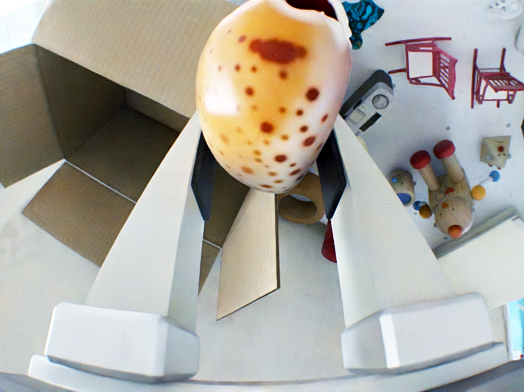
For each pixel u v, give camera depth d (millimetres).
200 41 240
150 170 478
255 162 58
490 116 322
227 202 503
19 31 1098
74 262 397
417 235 56
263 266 231
